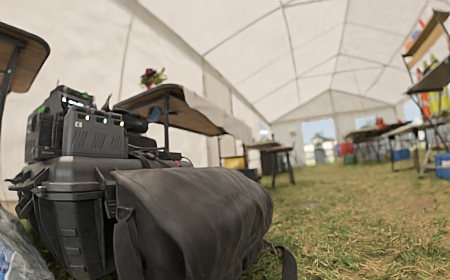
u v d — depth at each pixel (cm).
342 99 702.0
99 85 122.3
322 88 703.3
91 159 34.1
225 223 26.0
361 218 57.7
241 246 30.1
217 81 339.3
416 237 27.8
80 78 106.8
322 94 743.4
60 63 91.2
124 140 47.3
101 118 41.4
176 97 101.5
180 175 29.8
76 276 24.7
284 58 398.3
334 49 435.5
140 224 23.9
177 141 208.3
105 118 42.2
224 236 24.3
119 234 22.7
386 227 40.9
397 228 38.7
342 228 51.2
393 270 22.1
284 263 39.2
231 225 26.8
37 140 34.0
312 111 758.1
